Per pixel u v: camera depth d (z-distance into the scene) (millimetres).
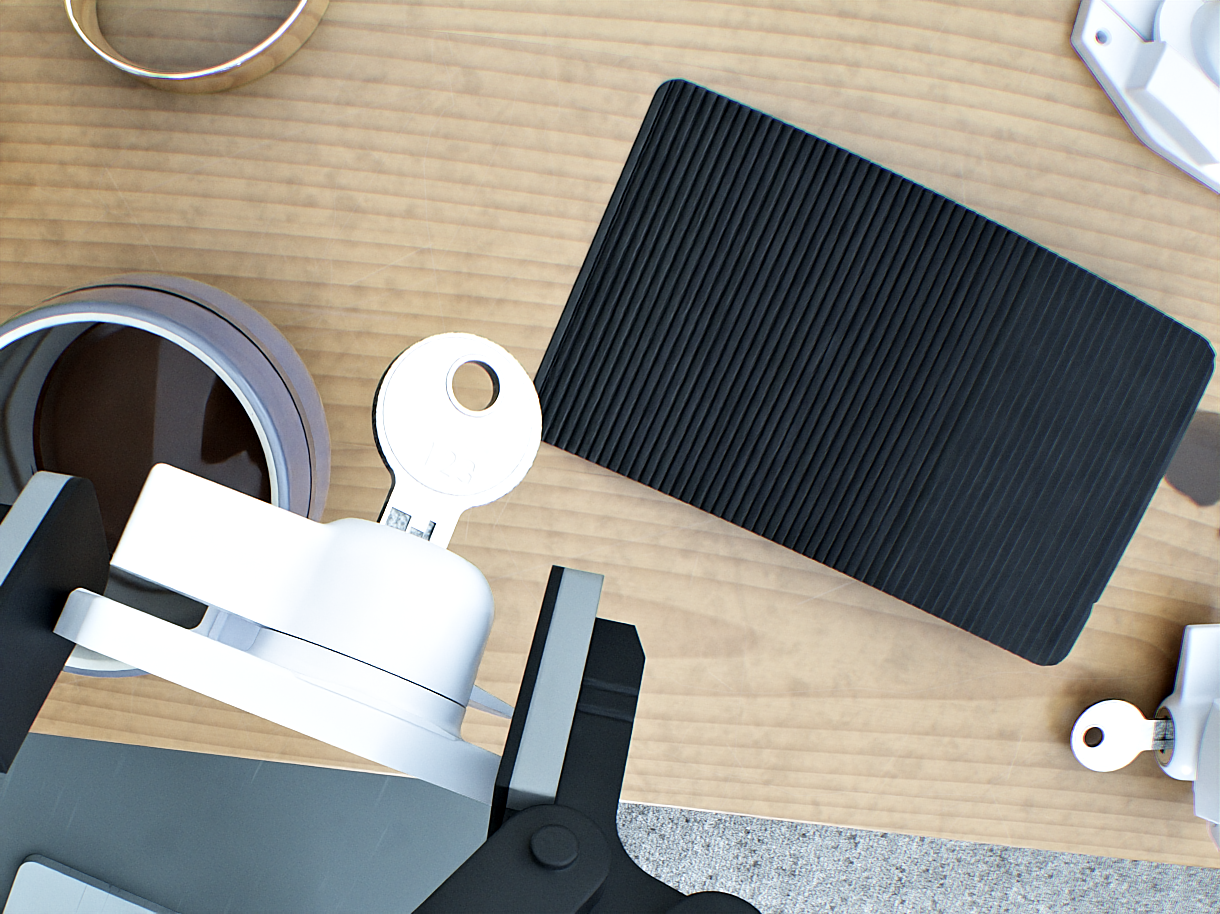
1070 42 278
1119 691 348
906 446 310
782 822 1072
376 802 752
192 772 751
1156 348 287
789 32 284
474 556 344
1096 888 1082
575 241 309
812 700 355
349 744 148
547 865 127
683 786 367
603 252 309
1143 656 343
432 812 753
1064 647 317
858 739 359
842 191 291
